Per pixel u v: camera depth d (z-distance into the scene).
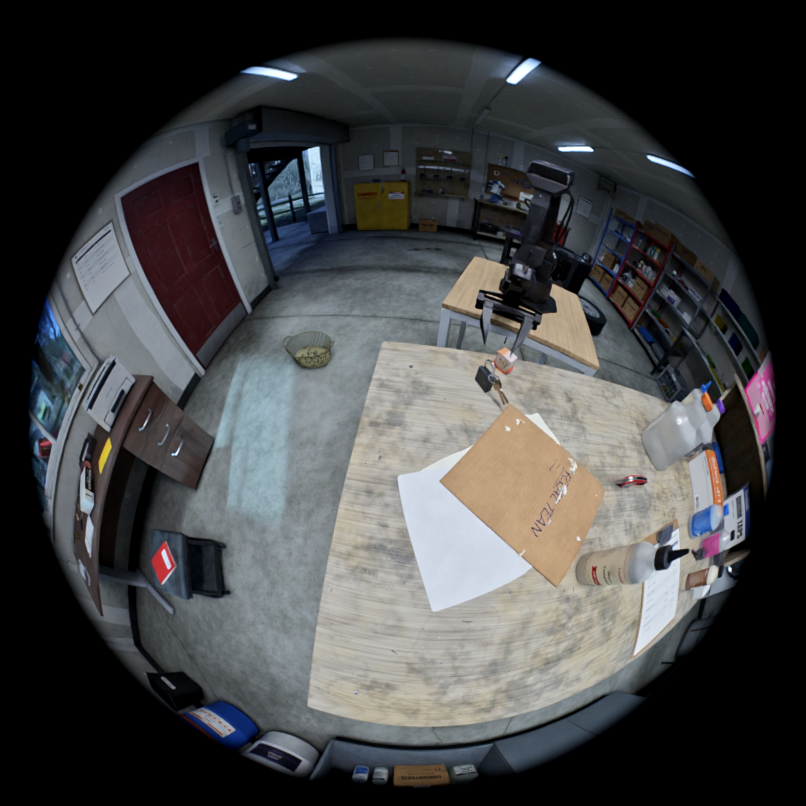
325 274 2.652
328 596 0.256
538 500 0.323
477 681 0.170
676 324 1.480
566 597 0.233
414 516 0.325
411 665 0.197
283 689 0.505
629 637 0.131
